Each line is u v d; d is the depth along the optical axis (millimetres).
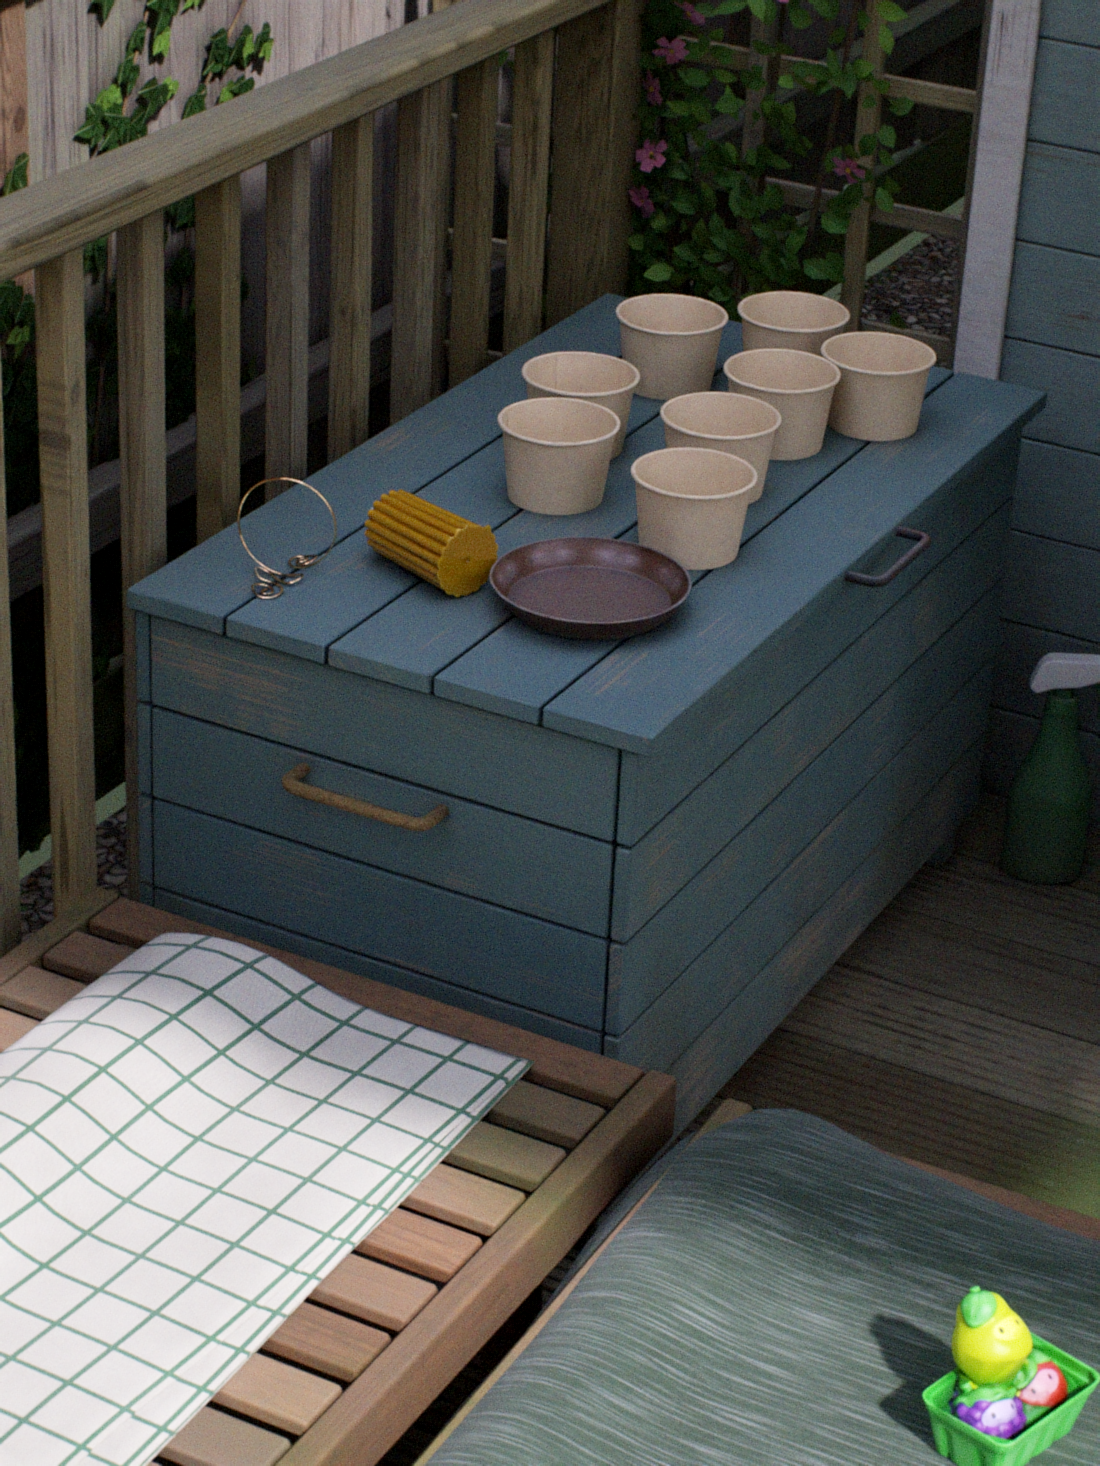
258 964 2735
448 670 2740
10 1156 2456
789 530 3031
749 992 3079
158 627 2869
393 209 3917
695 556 2934
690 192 3617
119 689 3608
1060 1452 2266
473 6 3300
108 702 3606
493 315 4107
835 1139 2582
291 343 3095
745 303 3354
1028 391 3375
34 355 3312
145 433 2907
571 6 3378
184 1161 2513
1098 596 3590
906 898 3541
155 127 3418
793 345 3297
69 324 2752
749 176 3624
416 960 2879
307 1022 2695
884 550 3100
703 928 2923
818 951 3233
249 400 3643
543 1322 2373
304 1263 2411
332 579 2890
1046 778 3521
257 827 2906
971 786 3561
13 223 2646
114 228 2734
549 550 2918
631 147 3602
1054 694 3495
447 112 3779
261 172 3627
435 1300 2390
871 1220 2484
